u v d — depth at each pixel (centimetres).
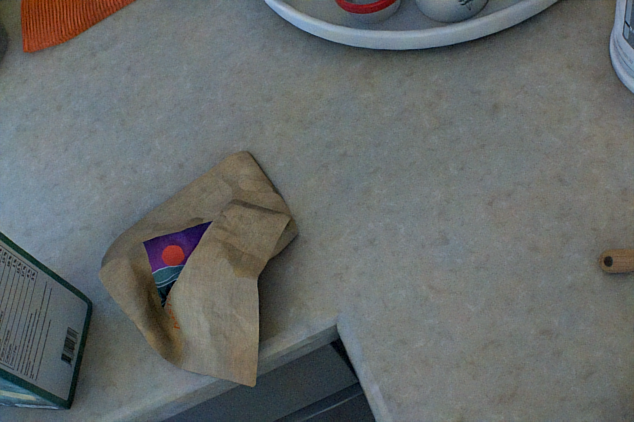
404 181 70.0
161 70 84.4
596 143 66.7
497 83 72.2
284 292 68.1
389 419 60.7
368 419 96.2
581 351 59.0
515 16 71.7
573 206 64.7
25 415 69.2
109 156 80.7
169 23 87.5
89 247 76.0
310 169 73.3
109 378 68.7
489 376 60.1
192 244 68.9
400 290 65.4
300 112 76.7
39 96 87.9
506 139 69.3
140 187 77.7
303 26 78.5
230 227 66.9
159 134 80.2
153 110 82.0
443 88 73.5
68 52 90.0
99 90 85.6
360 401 89.4
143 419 67.4
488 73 73.0
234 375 64.9
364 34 74.3
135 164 79.2
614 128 66.9
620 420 55.9
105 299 72.7
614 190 64.3
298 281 68.3
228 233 66.5
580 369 58.4
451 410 59.7
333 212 70.5
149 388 67.3
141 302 66.5
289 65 79.8
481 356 61.0
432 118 72.3
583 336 59.5
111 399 67.7
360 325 64.9
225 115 79.0
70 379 68.3
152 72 84.6
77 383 69.4
